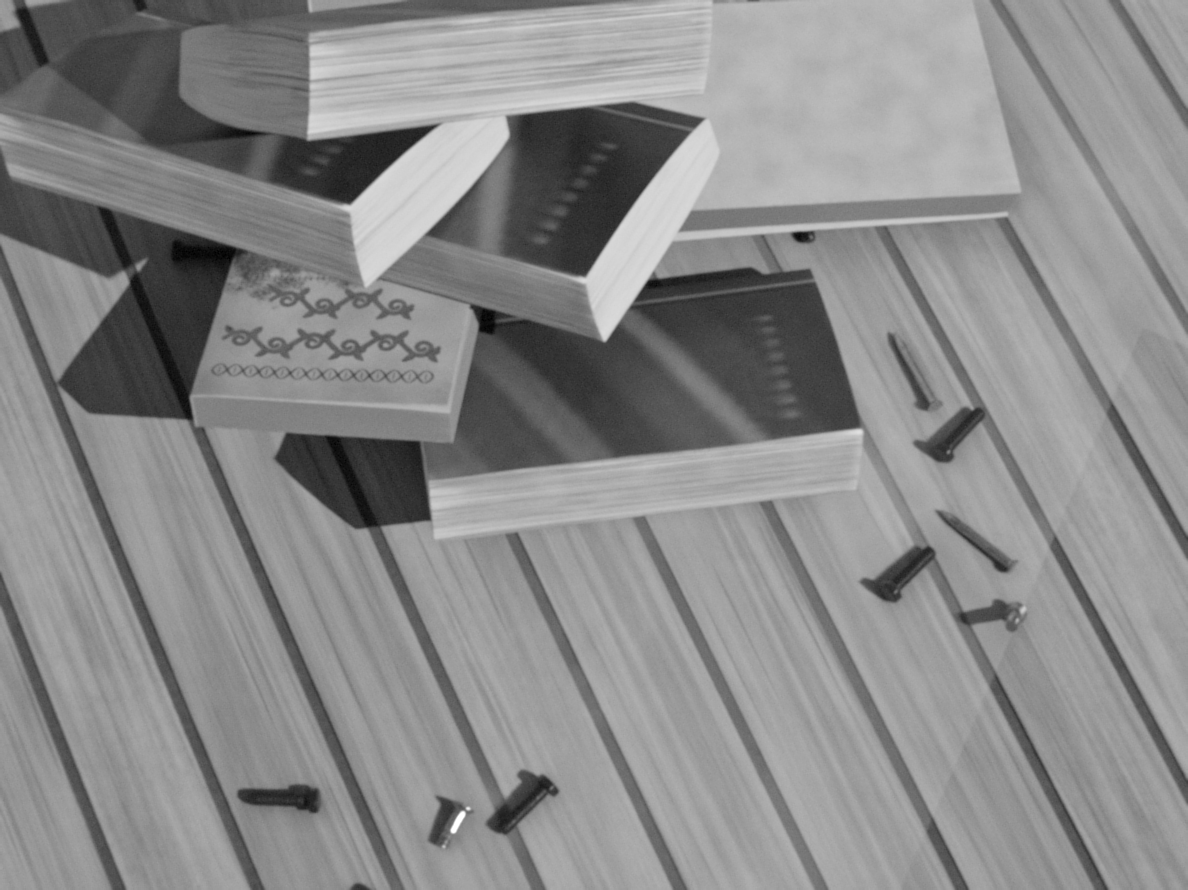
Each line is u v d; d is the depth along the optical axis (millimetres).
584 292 1079
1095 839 1117
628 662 1147
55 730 1136
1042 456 1184
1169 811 1122
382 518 1172
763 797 1124
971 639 1153
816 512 1173
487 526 1122
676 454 1104
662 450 1103
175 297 1212
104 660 1146
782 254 1221
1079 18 1270
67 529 1169
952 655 1149
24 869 1111
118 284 1215
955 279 1217
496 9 1023
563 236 1089
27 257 1220
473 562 1164
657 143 1122
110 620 1153
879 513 1173
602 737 1136
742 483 1123
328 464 1181
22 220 1227
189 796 1124
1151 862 1113
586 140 1128
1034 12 1271
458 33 1007
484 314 1177
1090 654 1148
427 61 1003
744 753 1132
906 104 1221
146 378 1197
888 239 1226
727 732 1135
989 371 1199
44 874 1111
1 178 1235
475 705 1140
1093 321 1209
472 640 1151
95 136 1083
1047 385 1197
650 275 1218
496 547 1167
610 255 1088
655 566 1164
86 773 1127
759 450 1109
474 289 1116
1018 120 1249
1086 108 1251
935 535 1169
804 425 1110
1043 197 1233
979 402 1195
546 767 1130
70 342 1203
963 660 1148
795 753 1132
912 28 1240
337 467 1181
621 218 1091
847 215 1206
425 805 1123
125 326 1207
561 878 1111
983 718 1138
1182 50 1264
